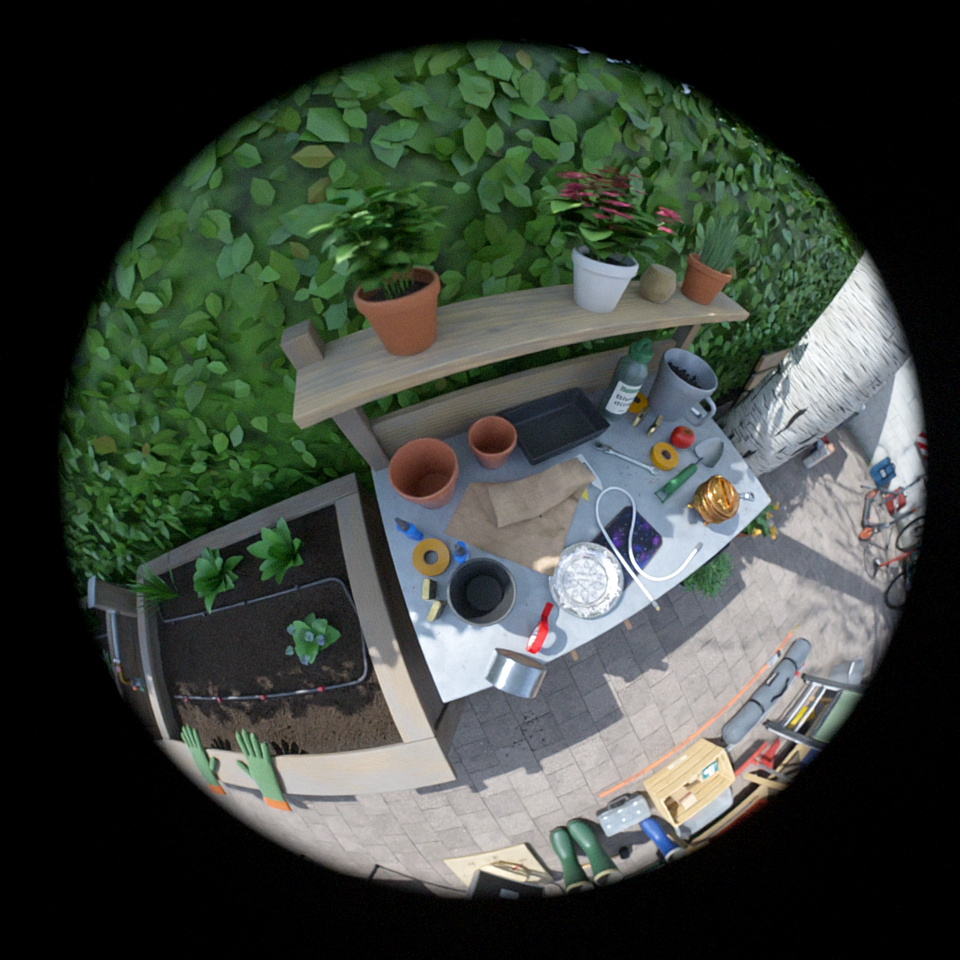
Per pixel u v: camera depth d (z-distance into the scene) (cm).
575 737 88.6
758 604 110.0
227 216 18.7
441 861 48.2
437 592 47.7
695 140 23.8
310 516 66.4
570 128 23.5
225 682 41.8
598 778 76.0
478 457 55.2
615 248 27.9
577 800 70.3
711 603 114.5
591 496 56.6
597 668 104.7
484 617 40.3
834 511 132.2
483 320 34.8
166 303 21.2
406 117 18.4
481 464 59.1
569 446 58.6
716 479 48.6
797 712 67.6
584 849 46.3
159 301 19.7
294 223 24.7
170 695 33.5
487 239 39.7
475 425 55.1
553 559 49.4
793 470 152.6
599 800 68.8
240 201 18.2
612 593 45.6
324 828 51.3
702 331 89.7
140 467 38.3
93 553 33.6
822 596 102.7
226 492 62.4
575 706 96.4
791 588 110.7
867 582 95.3
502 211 37.4
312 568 59.4
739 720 72.9
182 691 35.7
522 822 65.0
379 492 57.5
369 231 16.9
